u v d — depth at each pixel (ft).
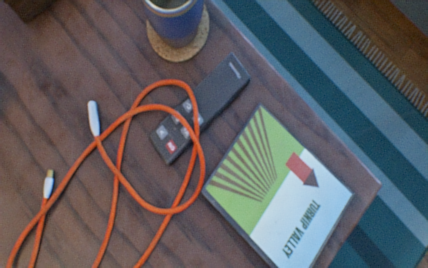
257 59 1.997
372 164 3.392
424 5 3.008
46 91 1.987
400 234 3.267
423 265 3.231
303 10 3.710
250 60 1.997
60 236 1.837
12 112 1.968
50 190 1.859
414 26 3.670
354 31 3.674
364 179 1.858
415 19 3.163
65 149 1.922
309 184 1.810
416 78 3.565
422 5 3.023
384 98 3.512
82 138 1.932
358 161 1.877
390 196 3.333
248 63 1.994
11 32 2.059
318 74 3.574
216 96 1.896
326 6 3.734
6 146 1.932
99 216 1.851
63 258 1.816
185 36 1.849
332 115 3.491
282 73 3.585
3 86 1.998
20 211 1.865
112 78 1.994
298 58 3.611
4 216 1.862
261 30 3.678
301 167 1.828
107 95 1.975
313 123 1.921
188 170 1.860
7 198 1.879
